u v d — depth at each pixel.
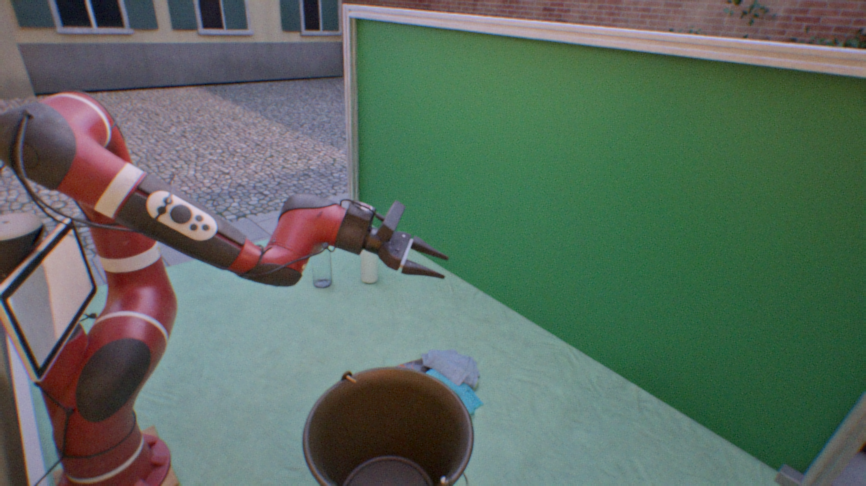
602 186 1.221
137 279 0.919
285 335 1.418
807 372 0.988
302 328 1.453
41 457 1.012
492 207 1.542
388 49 1.709
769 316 1.012
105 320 0.839
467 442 0.837
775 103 0.897
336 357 1.346
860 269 0.873
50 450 1.025
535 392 1.272
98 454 0.839
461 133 1.552
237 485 0.980
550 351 1.429
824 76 0.833
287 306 1.550
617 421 1.199
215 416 1.134
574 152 1.255
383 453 1.057
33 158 0.629
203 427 1.104
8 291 0.628
